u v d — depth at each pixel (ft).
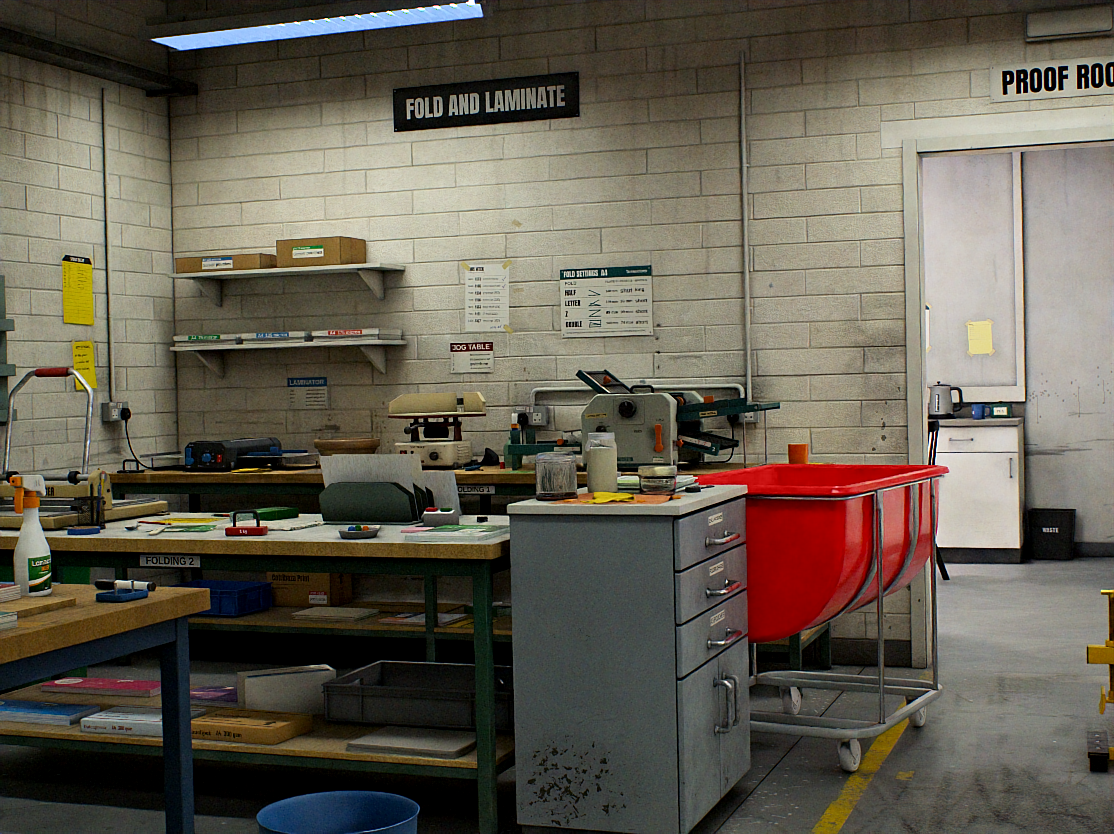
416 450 22.058
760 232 22.015
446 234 23.645
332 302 24.333
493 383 23.462
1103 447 33.240
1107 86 20.377
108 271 23.623
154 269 24.820
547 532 13.510
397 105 23.841
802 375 21.886
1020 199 33.506
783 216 21.897
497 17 23.259
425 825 14.417
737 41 22.044
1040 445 33.678
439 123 23.614
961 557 32.919
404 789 15.709
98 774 16.567
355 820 10.416
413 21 21.667
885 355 21.477
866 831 13.889
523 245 23.229
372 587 24.248
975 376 34.099
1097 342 33.217
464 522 15.653
